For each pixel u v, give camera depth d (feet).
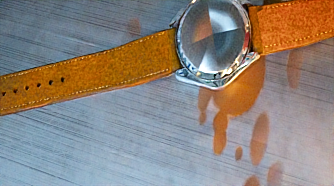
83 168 0.646
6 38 0.722
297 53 0.626
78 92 0.667
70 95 0.668
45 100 0.674
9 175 0.665
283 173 0.591
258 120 0.612
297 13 0.623
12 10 0.733
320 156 0.588
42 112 0.679
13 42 0.718
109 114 0.658
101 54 0.674
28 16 0.724
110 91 0.666
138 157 0.634
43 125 0.674
